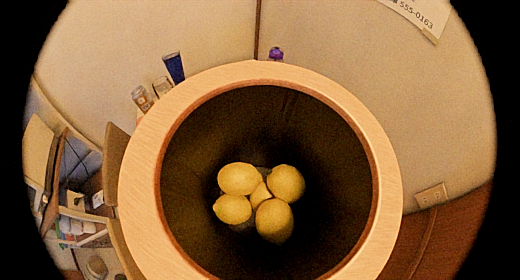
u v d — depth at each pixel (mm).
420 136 200
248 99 193
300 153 266
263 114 222
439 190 137
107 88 326
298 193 246
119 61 296
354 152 153
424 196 196
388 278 116
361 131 103
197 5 329
